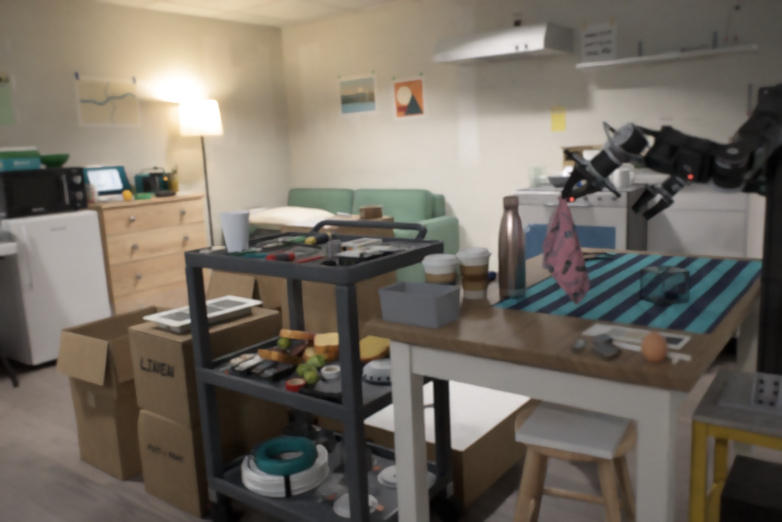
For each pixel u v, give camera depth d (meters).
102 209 3.982
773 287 1.570
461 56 4.093
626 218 3.158
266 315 2.251
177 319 2.139
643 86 3.908
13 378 3.367
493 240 4.697
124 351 2.300
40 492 2.309
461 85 4.637
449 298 1.454
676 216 3.322
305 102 5.555
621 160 1.459
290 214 4.810
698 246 3.284
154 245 4.279
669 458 1.177
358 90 5.192
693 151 1.310
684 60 3.750
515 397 2.542
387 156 5.135
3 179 3.464
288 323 2.720
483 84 4.533
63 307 3.701
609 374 1.169
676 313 1.458
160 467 2.185
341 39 5.209
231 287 2.882
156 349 2.090
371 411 1.641
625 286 1.731
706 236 3.253
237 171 5.308
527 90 4.349
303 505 1.866
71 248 3.714
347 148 5.365
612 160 1.444
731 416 1.561
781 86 1.480
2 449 2.666
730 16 3.576
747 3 3.519
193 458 2.058
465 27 4.541
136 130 4.574
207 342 1.945
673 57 3.624
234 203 5.306
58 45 4.110
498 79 4.460
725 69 3.634
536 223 3.435
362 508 1.642
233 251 1.955
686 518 1.969
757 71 3.545
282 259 1.746
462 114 4.672
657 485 1.193
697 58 3.709
